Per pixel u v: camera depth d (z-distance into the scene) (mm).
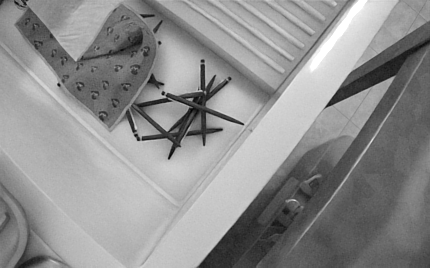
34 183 189
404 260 163
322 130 574
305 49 376
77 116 465
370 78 324
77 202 216
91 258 183
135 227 259
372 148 171
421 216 166
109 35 462
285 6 360
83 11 478
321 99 194
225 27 408
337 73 196
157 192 440
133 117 465
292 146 191
